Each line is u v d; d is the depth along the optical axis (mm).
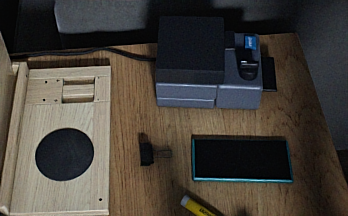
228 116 931
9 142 875
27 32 1279
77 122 919
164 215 825
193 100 926
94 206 821
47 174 857
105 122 916
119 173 874
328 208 817
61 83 974
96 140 894
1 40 924
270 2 1093
